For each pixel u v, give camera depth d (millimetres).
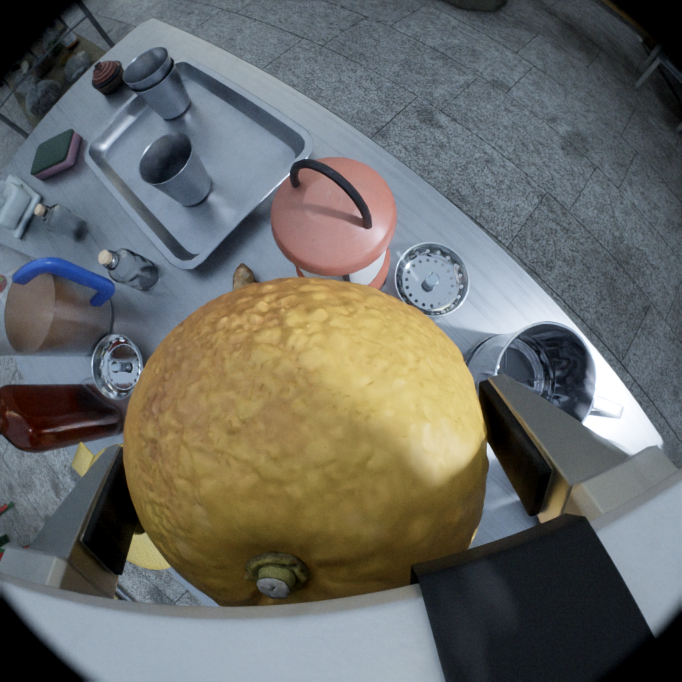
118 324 439
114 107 475
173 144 383
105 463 62
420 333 56
